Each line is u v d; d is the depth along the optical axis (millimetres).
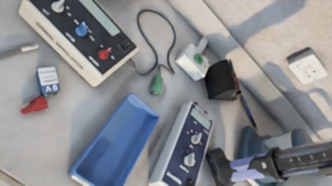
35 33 401
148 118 483
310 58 683
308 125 873
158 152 467
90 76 408
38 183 313
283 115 874
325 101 802
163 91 552
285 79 802
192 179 446
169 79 586
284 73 789
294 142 557
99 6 469
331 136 887
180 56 621
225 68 650
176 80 602
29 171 312
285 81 807
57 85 371
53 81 370
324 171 383
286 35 707
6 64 349
